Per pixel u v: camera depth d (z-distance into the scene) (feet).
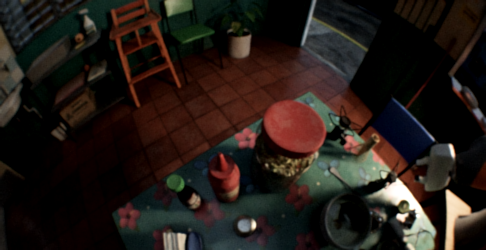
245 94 5.493
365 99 5.873
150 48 5.150
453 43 2.182
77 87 3.214
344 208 1.335
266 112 1.017
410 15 2.952
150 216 1.242
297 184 1.520
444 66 2.861
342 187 1.532
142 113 4.806
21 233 1.720
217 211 1.342
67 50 2.380
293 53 7.213
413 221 1.136
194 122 4.775
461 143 3.171
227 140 1.689
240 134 1.737
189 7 4.663
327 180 1.560
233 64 6.325
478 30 1.169
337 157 1.699
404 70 3.893
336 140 1.789
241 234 1.029
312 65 6.848
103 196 3.362
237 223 1.057
